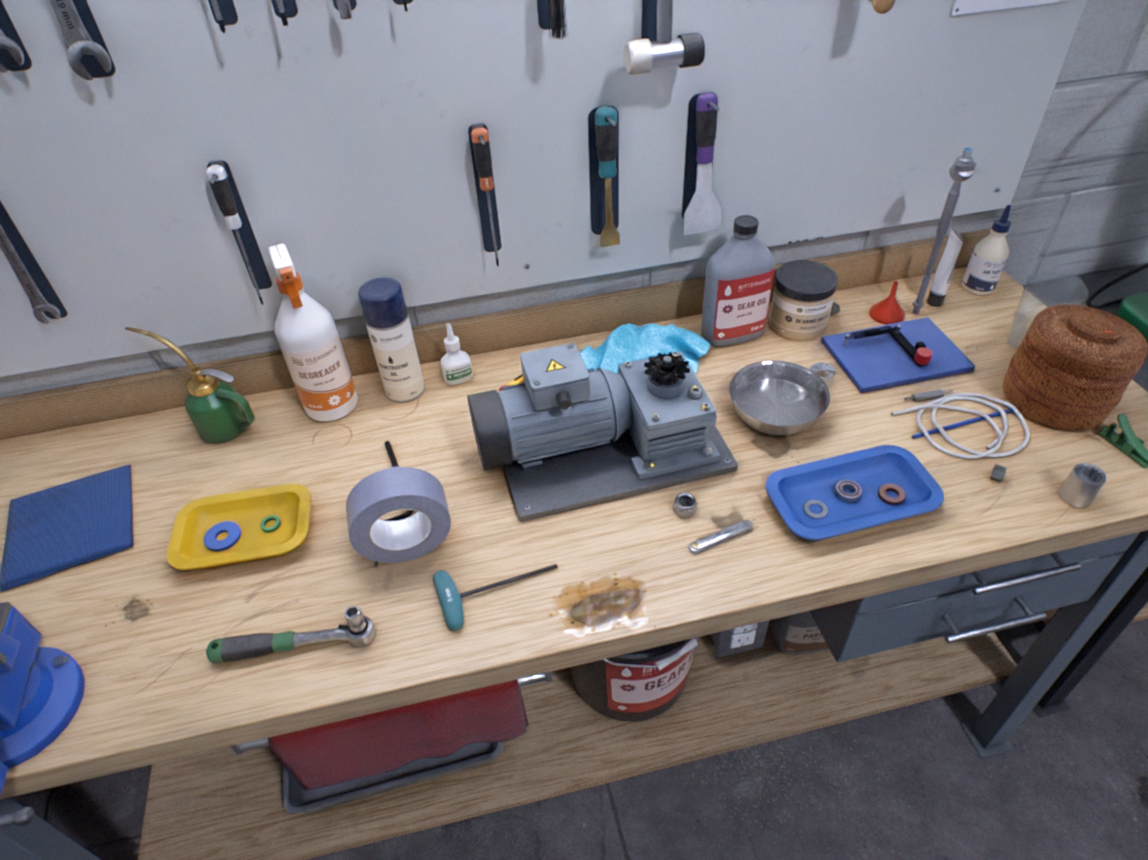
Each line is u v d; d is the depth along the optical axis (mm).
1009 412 1174
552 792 1467
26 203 1001
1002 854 1550
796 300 1275
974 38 1145
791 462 1124
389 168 1079
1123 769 1656
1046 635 1431
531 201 1162
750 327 1306
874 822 1605
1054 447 1122
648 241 1257
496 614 963
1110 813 1594
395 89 1010
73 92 928
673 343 1304
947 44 1142
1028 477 1083
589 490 1087
